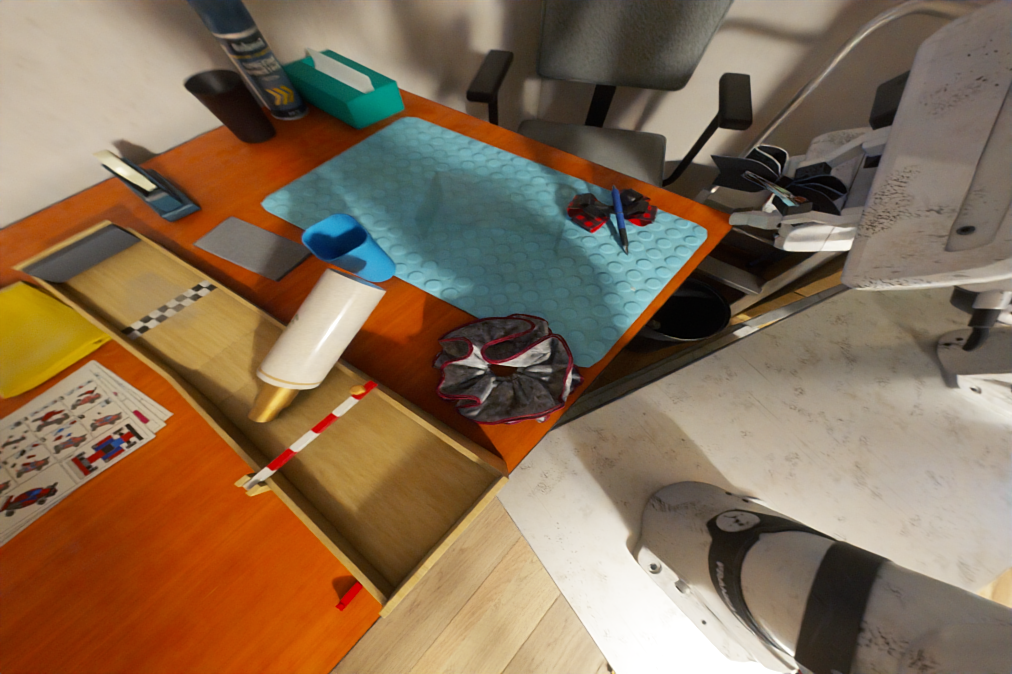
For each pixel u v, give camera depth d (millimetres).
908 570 196
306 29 561
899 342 478
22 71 394
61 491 315
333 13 572
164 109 505
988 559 367
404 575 231
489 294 407
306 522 247
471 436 339
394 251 434
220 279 419
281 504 312
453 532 223
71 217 461
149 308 392
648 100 995
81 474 321
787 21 711
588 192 480
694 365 462
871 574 191
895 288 206
